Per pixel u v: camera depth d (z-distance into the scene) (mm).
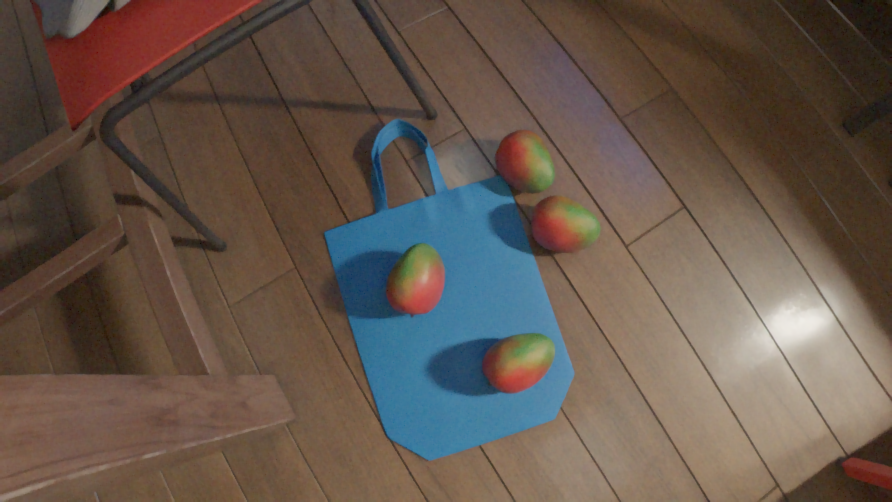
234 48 1051
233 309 889
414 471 807
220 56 1046
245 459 813
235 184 958
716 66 1017
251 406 685
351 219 933
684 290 883
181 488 796
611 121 980
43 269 710
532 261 901
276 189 953
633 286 888
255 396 720
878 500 769
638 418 823
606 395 836
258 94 1014
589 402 833
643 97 995
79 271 731
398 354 853
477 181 950
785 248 900
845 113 983
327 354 865
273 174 962
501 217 921
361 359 859
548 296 887
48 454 302
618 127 976
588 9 1059
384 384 843
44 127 1014
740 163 951
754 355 845
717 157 956
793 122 977
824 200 927
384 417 829
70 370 857
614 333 865
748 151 959
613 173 949
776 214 920
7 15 1116
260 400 729
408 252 815
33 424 304
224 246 911
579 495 789
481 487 798
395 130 967
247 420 646
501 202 930
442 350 852
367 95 1006
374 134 980
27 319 886
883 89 1001
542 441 817
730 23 1051
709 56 1024
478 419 819
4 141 1007
